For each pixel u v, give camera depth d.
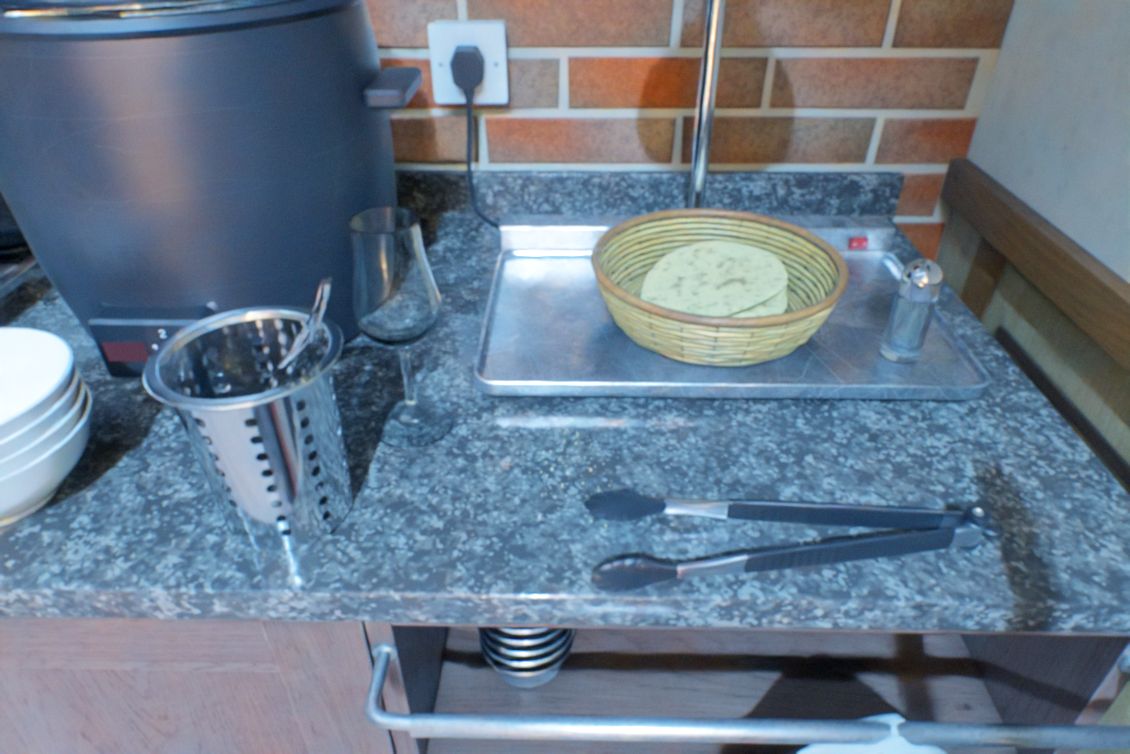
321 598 0.477
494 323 0.719
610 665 0.699
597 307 0.744
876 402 0.638
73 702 0.586
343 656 0.531
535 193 0.950
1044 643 0.597
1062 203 0.761
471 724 0.473
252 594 0.476
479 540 0.510
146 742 0.618
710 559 0.469
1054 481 0.556
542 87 0.911
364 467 0.572
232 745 0.617
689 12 0.860
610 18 0.865
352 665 0.537
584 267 0.817
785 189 0.940
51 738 0.617
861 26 0.865
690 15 0.862
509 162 0.966
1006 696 0.649
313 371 0.441
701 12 0.860
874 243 0.828
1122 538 0.509
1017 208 0.811
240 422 0.431
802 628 0.503
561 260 0.831
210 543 0.509
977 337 0.724
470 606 0.478
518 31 0.875
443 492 0.549
